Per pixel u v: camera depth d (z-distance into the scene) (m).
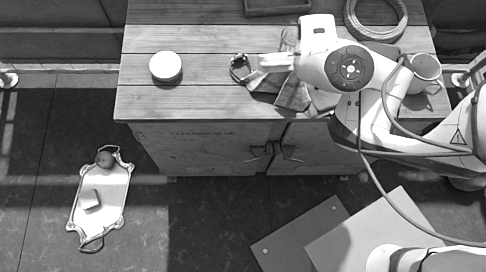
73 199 1.573
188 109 0.907
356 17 1.039
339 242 0.896
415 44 1.008
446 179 1.662
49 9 1.338
